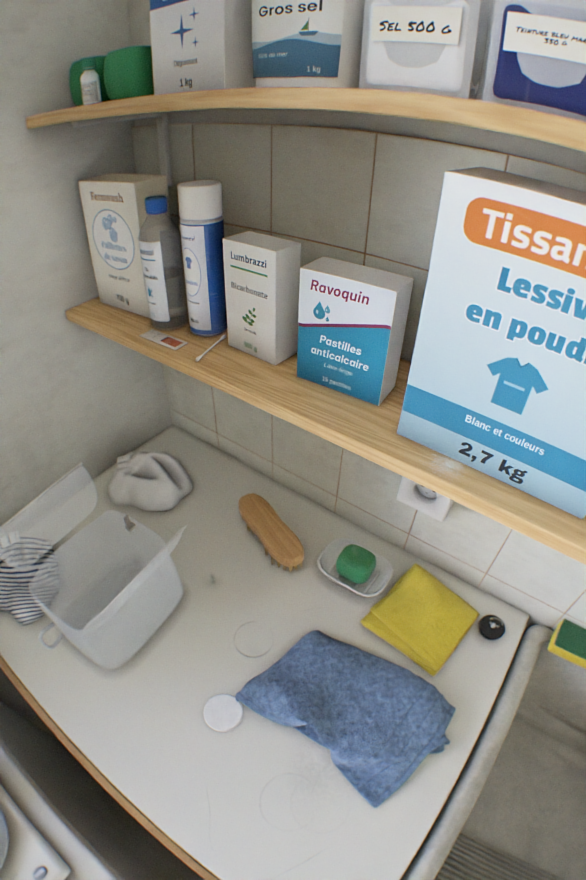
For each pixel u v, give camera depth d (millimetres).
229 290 551
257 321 550
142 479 842
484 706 594
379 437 474
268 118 511
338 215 535
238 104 324
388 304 434
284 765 534
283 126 500
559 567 624
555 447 374
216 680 622
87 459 888
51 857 402
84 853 432
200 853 439
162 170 636
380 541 828
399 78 299
